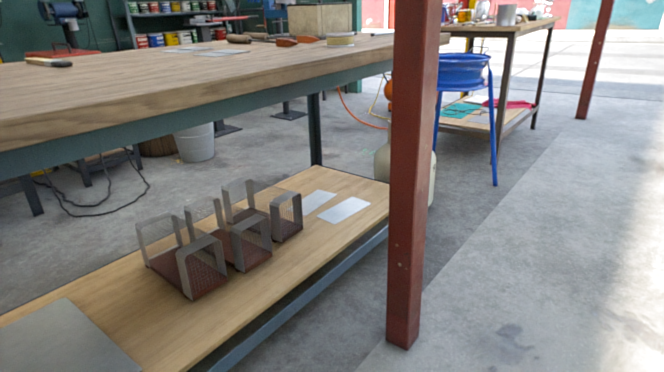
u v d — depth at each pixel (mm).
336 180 1871
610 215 1966
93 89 689
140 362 954
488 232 1862
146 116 659
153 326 1059
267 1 3569
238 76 784
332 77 1059
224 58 1029
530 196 2177
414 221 1067
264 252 1304
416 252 1125
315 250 1351
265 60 967
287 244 1390
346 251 1760
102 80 772
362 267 1651
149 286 1210
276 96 917
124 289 1202
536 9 2733
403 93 956
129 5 4447
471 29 2377
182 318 1081
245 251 1314
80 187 2501
